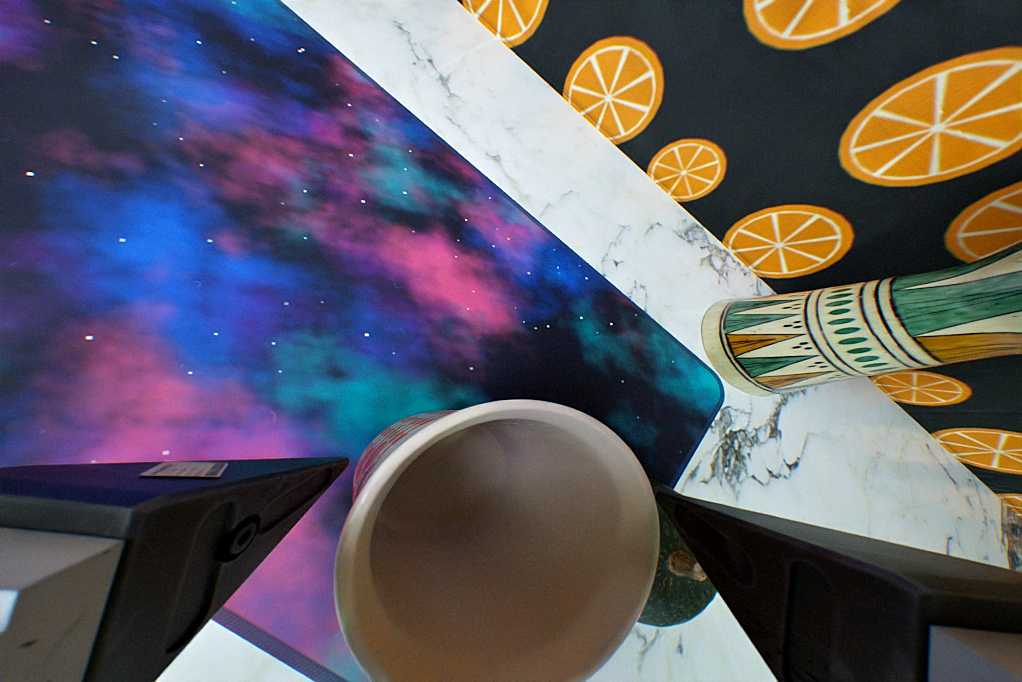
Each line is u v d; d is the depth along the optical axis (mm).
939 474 341
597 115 299
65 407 121
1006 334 159
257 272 159
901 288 189
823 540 53
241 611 121
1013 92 178
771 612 53
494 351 193
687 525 79
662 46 240
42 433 117
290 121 191
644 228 287
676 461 217
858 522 270
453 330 188
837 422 303
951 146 203
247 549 56
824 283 302
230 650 119
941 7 170
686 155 284
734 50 222
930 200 225
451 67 260
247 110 183
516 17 275
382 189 199
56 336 126
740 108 242
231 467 61
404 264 189
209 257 154
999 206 211
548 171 264
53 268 132
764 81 225
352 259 179
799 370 228
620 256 264
